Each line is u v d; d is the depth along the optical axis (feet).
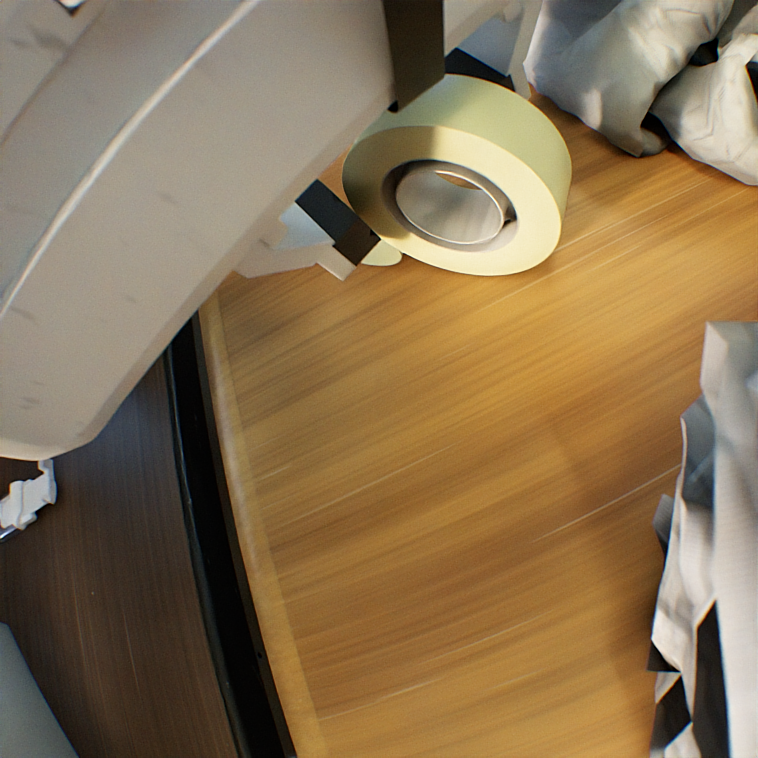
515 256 0.463
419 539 0.424
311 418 0.511
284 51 0.231
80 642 0.617
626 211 0.479
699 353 0.398
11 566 0.729
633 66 0.429
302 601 0.436
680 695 0.290
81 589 0.654
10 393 0.268
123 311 0.289
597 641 0.339
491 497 0.418
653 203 0.471
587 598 0.356
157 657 0.568
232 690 0.527
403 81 0.286
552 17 0.537
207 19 0.201
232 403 0.557
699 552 0.233
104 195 0.228
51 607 0.662
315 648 0.413
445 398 0.469
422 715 0.360
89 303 0.268
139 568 0.633
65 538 0.705
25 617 0.674
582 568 0.367
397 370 0.499
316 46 0.240
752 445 0.179
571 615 0.355
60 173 0.211
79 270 0.249
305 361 0.542
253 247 0.362
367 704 0.378
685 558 0.239
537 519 0.396
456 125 0.355
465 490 0.428
